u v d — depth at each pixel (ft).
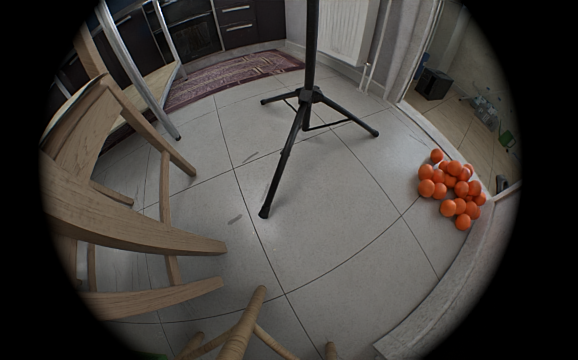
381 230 1.237
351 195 1.487
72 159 0.252
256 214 1.445
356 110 2.297
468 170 1.046
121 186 1.702
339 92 2.638
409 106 2.408
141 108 1.579
